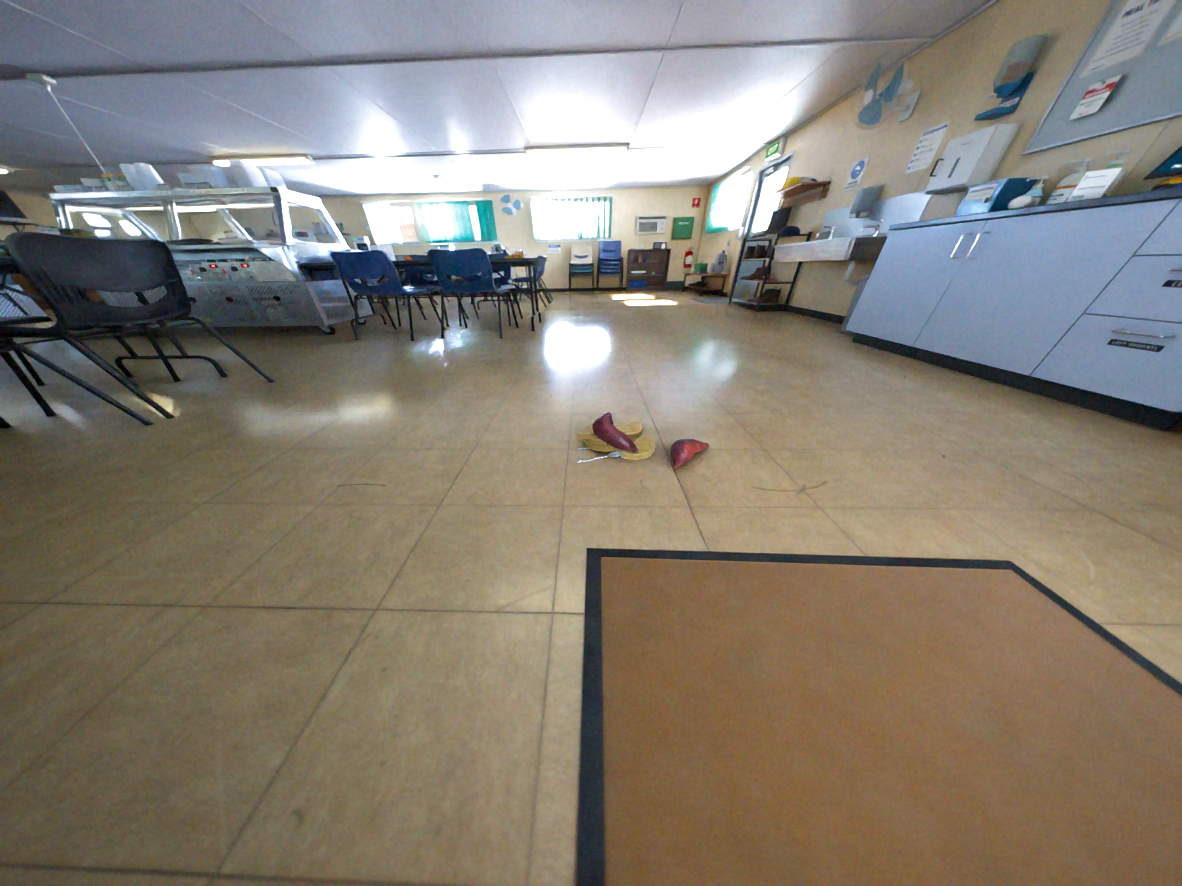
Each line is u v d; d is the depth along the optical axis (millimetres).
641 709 454
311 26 2080
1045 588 611
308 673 507
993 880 325
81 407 1542
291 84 2722
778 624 557
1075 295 1305
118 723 455
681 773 396
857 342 2447
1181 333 1073
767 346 2394
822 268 3435
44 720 459
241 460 1082
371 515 829
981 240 1614
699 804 374
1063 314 1338
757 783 388
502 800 383
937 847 343
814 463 1005
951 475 937
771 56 2478
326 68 2511
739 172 5078
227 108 3099
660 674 492
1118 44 1513
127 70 2491
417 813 375
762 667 499
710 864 336
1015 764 399
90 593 641
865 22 2142
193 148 4082
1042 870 329
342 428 1287
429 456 1084
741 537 741
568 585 638
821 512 809
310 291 2838
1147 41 1435
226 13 1961
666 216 6758
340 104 3068
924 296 1887
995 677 481
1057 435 1134
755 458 1036
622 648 526
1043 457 1012
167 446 1179
